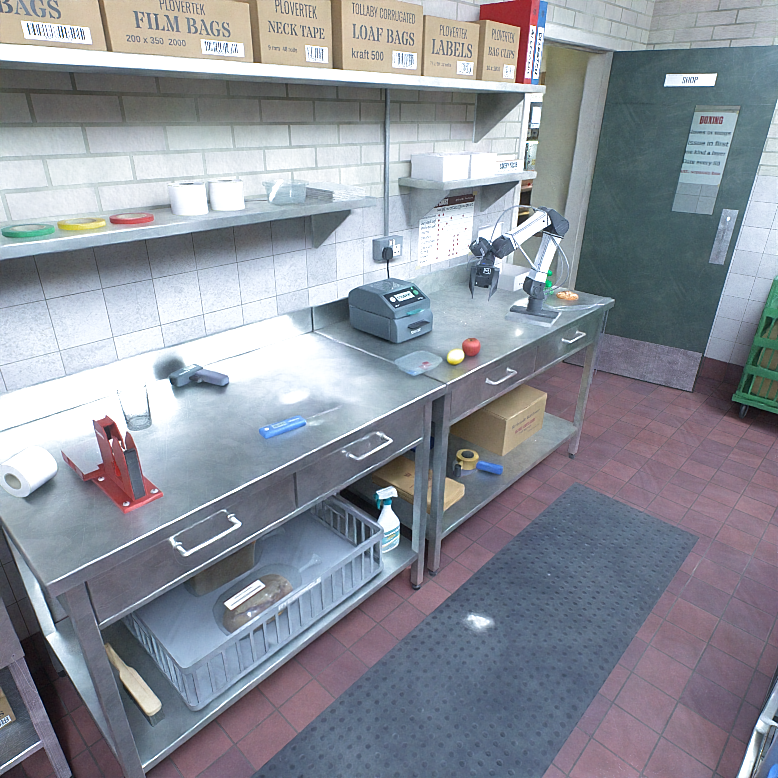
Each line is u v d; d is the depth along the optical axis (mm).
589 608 2120
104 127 1505
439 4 2230
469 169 2368
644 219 3545
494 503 2698
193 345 1860
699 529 2548
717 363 3942
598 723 1732
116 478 1275
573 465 2998
